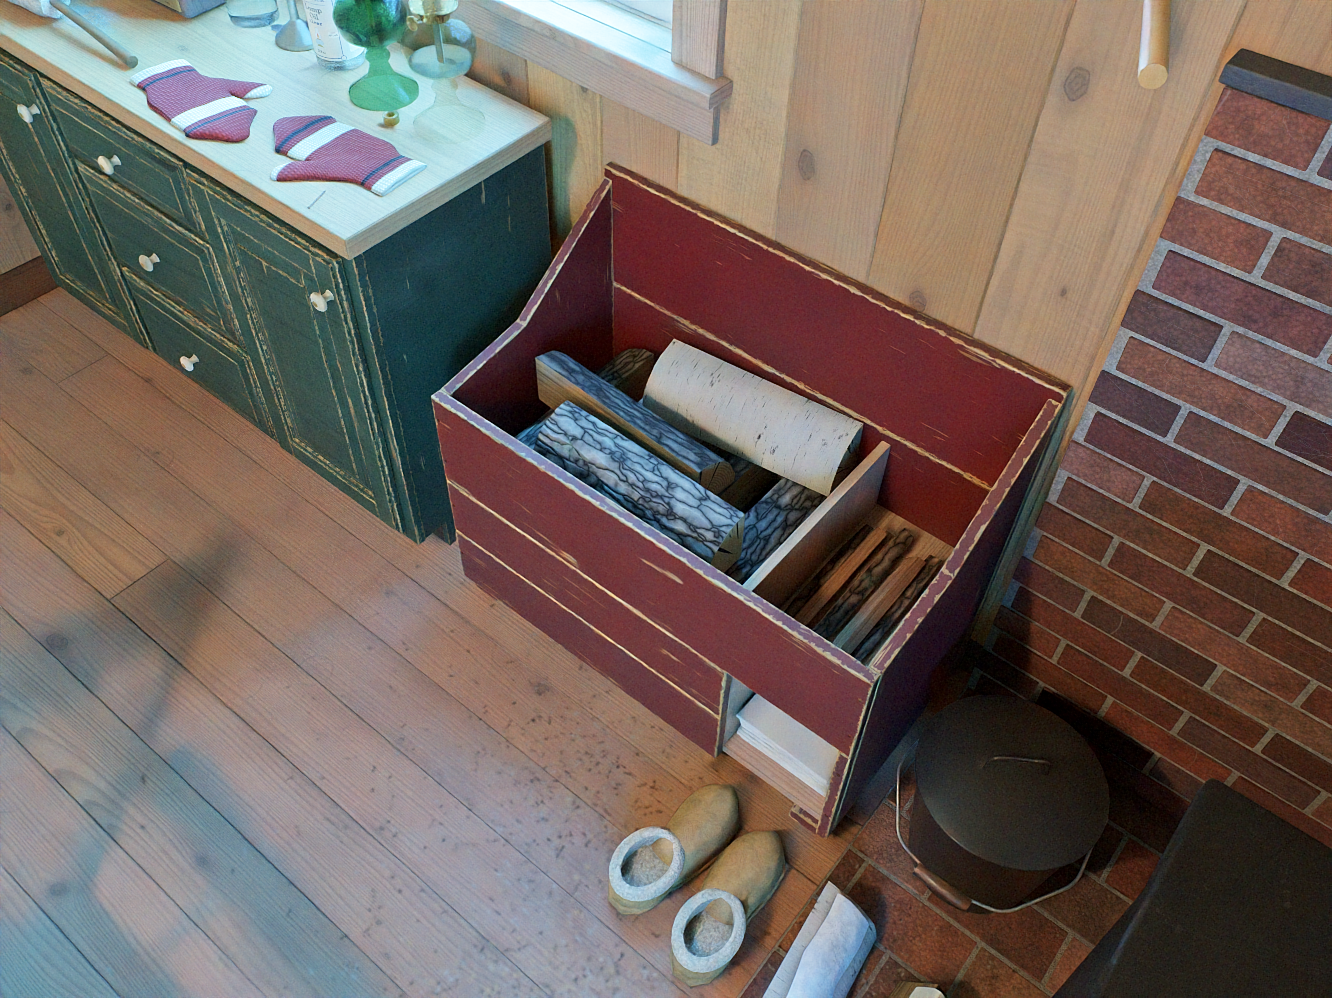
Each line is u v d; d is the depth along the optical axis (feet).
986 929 6.011
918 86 4.859
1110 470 5.269
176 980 5.762
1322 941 3.385
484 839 6.275
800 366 6.246
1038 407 5.351
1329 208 3.992
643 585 5.829
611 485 5.932
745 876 5.938
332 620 7.197
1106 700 6.247
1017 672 6.572
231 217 6.033
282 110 6.106
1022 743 5.676
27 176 7.691
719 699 6.036
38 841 6.218
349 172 5.701
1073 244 4.828
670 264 6.444
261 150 5.854
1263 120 3.959
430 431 6.799
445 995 5.739
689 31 5.400
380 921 5.972
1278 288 4.288
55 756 6.545
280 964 5.820
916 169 5.110
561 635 6.889
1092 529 5.553
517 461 5.915
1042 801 5.476
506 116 6.134
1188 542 5.228
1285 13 3.830
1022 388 5.345
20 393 8.446
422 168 5.775
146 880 6.089
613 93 5.977
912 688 5.963
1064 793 5.511
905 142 5.064
